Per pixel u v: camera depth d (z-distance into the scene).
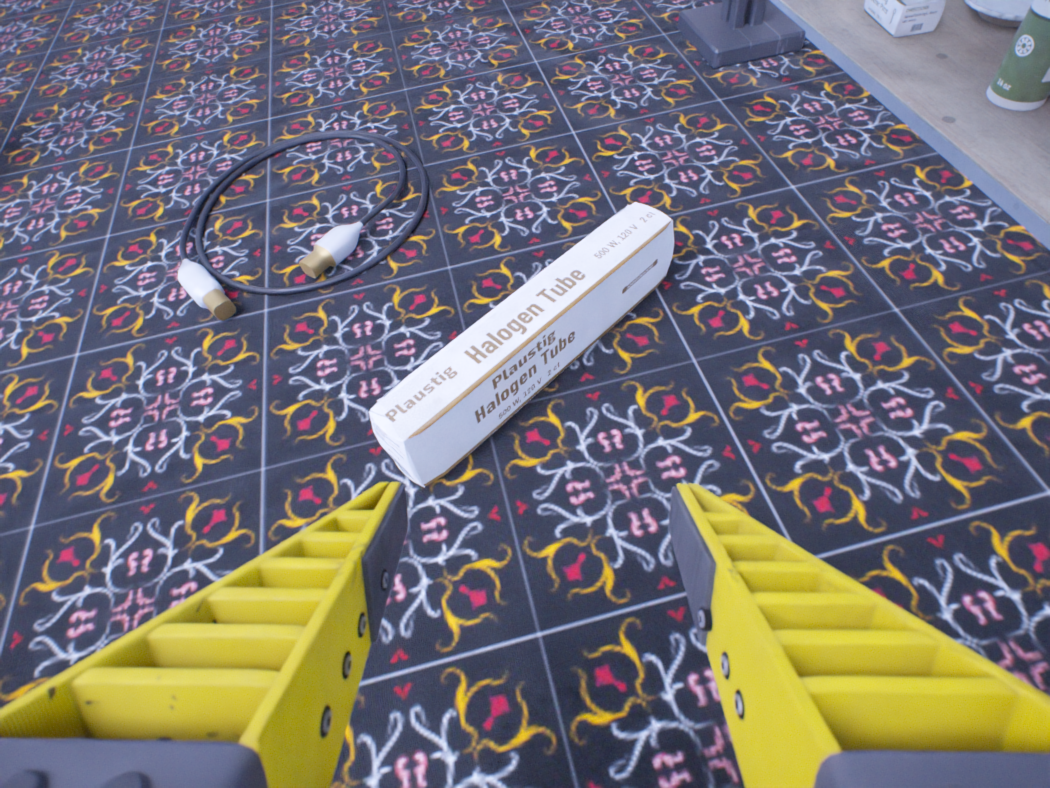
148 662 0.080
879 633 0.079
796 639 0.078
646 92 0.383
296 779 0.072
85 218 0.358
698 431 0.238
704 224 0.307
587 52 0.419
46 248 0.345
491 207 0.330
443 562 0.217
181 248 0.321
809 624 0.087
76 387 0.281
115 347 0.294
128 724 0.073
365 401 0.261
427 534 0.223
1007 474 0.217
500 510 0.226
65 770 0.060
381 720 0.189
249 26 0.493
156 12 0.527
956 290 0.267
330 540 0.103
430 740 0.184
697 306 0.276
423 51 0.441
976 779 0.058
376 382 0.267
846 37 0.840
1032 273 0.269
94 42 0.502
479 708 0.188
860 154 0.328
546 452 0.239
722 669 0.092
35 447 0.263
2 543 0.237
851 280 0.276
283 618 0.088
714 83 0.382
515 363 0.229
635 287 0.267
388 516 0.113
